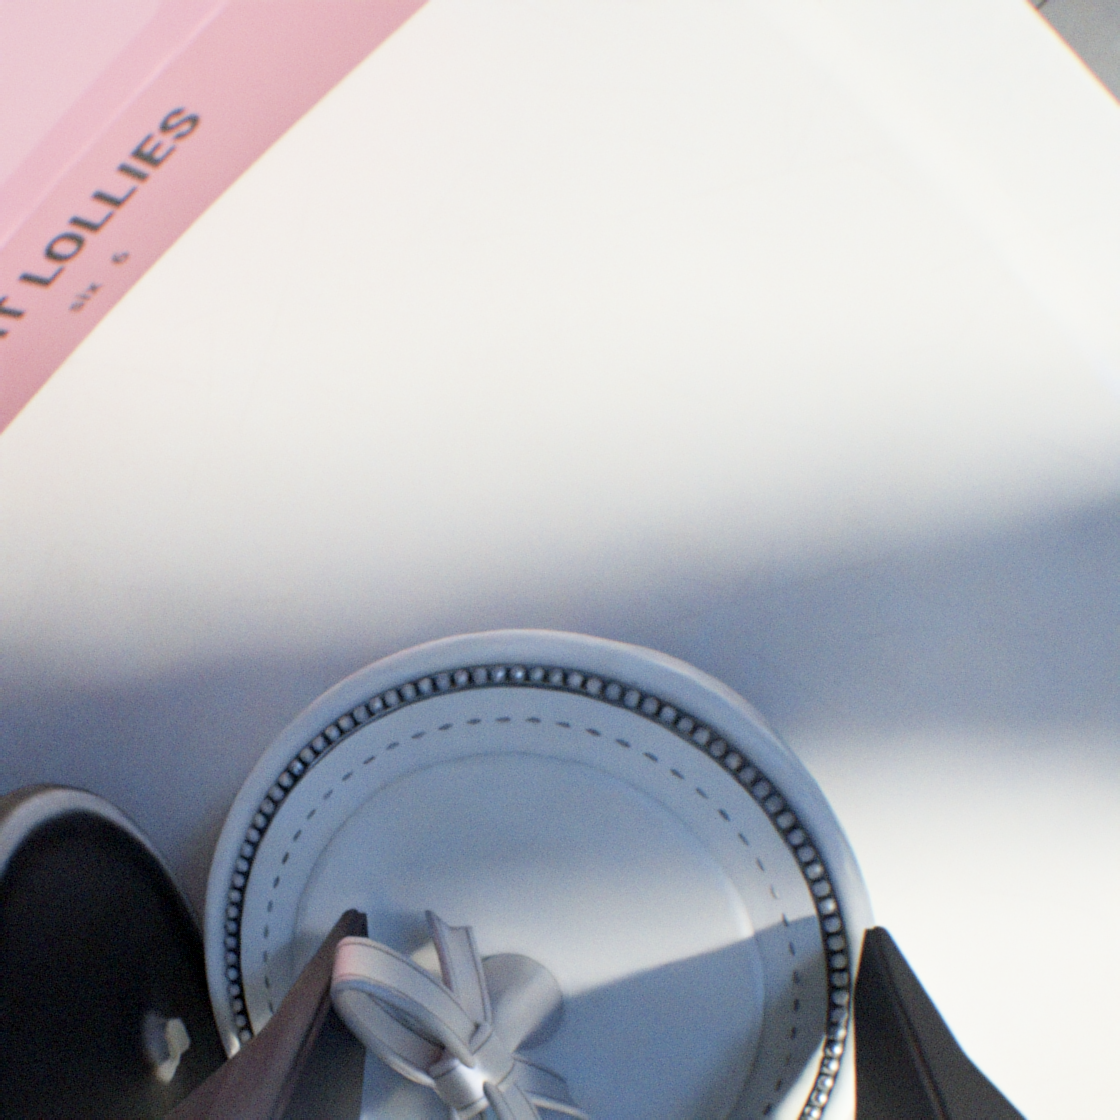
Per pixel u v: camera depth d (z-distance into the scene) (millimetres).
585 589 221
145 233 214
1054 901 206
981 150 185
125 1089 198
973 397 186
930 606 200
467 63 196
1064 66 175
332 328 221
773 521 205
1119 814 197
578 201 199
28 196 182
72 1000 191
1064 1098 215
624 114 190
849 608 205
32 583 260
